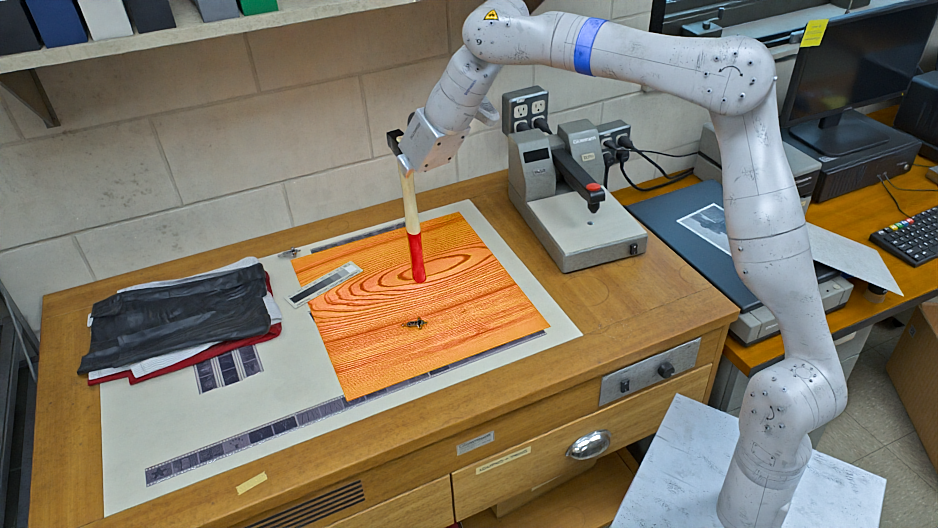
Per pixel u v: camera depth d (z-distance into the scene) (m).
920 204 1.769
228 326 1.218
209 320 1.242
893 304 1.479
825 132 1.859
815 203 1.786
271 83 1.318
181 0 1.047
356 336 1.236
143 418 1.105
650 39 0.807
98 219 1.322
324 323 1.266
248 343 1.224
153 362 1.158
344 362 1.187
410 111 1.484
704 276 1.437
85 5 0.892
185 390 1.149
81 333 1.265
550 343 1.210
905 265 1.580
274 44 1.279
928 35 1.769
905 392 2.175
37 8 0.872
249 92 1.309
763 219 0.813
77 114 1.202
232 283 1.319
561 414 1.216
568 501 1.705
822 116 1.785
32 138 1.193
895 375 2.240
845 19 1.616
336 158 1.470
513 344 1.211
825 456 1.143
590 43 0.836
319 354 1.205
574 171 1.393
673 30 1.922
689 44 0.786
